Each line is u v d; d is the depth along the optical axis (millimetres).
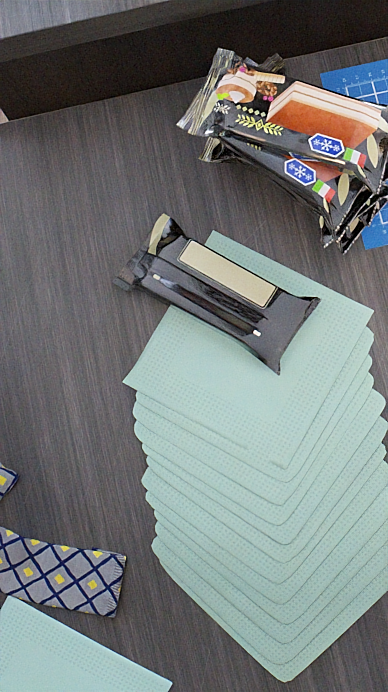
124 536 1024
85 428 1060
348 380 1068
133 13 1075
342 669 981
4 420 1062
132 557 1017
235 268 1089
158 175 1148
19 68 1144
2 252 1120
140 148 1158
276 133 1020
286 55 1264
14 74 1153
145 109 1172
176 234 1107
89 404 1068
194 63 1229
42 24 1062
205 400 1061
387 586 1007
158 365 1074
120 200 1139
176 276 1086
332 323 1089
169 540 1021
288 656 983
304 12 1182
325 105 1026
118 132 1164
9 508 1032
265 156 1038
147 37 1151
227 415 1055
